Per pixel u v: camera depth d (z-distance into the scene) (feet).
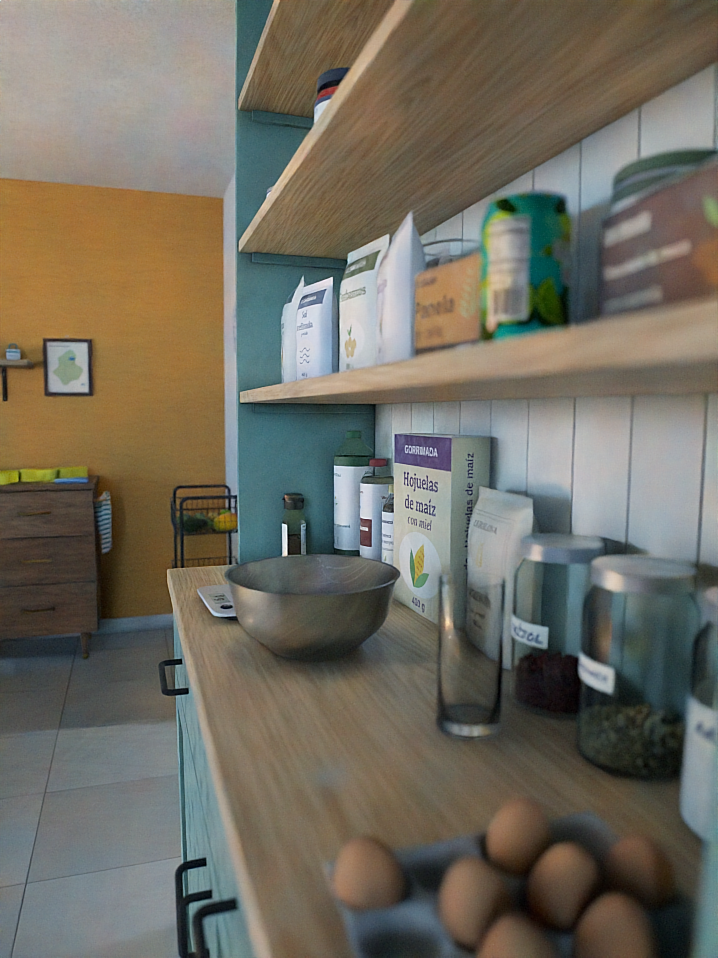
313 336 3.437
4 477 10.104
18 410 11.382
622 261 1.438
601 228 1.517
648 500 2.214
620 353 0.978
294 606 2.561
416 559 3.446
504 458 3.072
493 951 1.049
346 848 1.289
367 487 4.072
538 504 2.823
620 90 2.073
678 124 2.031
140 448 12.095
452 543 3.125
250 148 4.239
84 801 6.820
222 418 12.523
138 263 11.796
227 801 1.746
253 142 4.241
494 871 1.224
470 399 3.073
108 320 11.722
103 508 10.959
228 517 9.505
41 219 11.222
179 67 7.477
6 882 5.558
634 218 1.390
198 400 12.351
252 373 4.375
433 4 1.643
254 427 4.411
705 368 0.992
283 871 1.470
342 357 3.110
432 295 1.999
